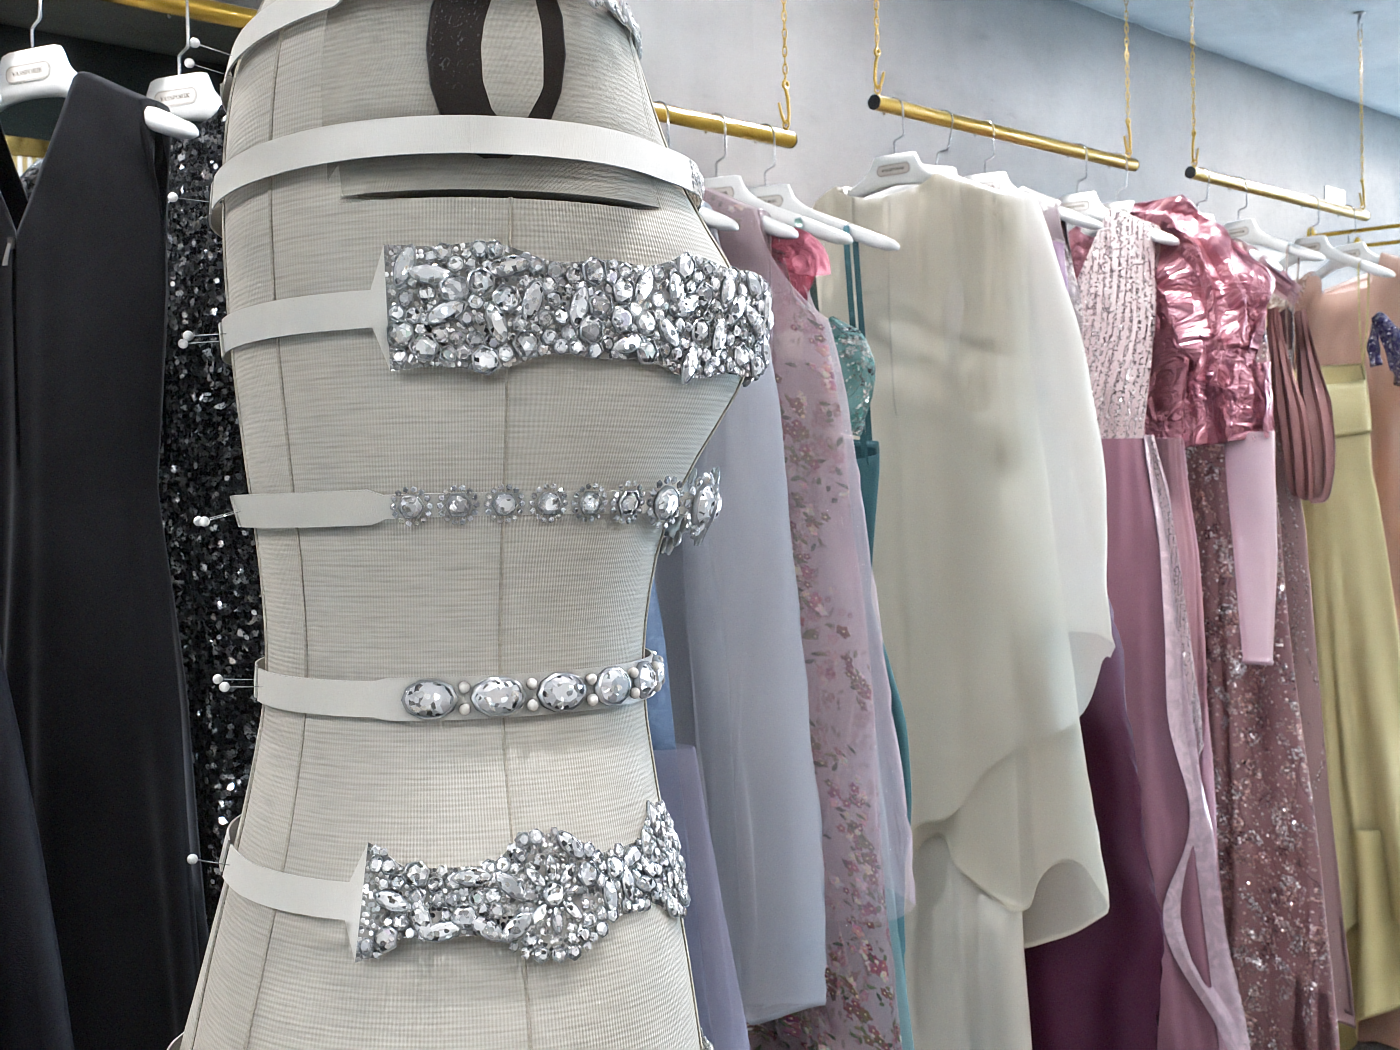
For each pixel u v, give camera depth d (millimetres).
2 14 4031
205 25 4159
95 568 1783
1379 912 3909
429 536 728
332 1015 712
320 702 750
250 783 815
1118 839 2854
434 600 734
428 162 698
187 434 1932
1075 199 3339
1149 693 3242
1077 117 4116
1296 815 3530
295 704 762
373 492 724
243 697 1909
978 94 3823
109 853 1777
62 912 1777
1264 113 4814
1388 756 3881
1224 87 4646
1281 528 3698
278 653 792
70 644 1788
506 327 708
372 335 714
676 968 774
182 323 1934
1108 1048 2874
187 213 1934
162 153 1794
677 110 2535
